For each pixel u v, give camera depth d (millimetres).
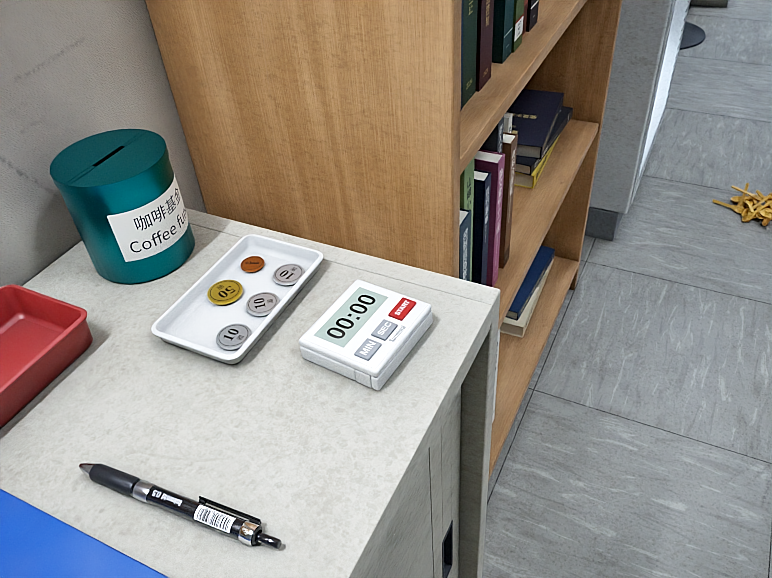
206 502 389
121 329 511
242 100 626
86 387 469
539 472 1232
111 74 592
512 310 1356
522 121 1195
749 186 1873
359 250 682
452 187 580
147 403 454
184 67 633
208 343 491
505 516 1170
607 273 1635
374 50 530
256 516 385
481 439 619
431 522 609
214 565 364
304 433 427
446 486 625
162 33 619
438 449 561
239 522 371
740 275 1599
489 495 1203
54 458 425
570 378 1395
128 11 591
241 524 370
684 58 2529
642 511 1161
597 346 1457
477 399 585
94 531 384
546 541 1131
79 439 435
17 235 547
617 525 1144
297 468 407
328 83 570
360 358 445
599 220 1704
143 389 464
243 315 511
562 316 1534
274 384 459
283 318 509
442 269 646
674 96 2305
